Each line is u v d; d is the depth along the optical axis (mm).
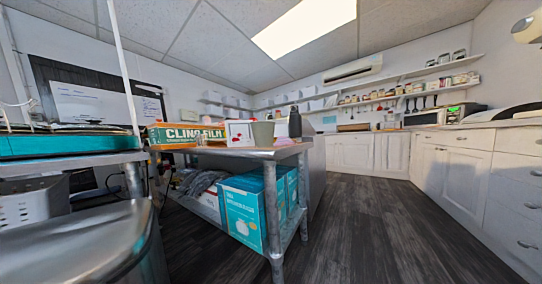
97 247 218
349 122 2364
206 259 645
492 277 514
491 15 1278
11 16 1149
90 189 1470
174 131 562
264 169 377
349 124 2172
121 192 803
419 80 1783
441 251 634
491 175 604
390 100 1962
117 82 1633
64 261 194
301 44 1762
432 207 1002
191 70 2299
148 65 1905
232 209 471
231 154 384
